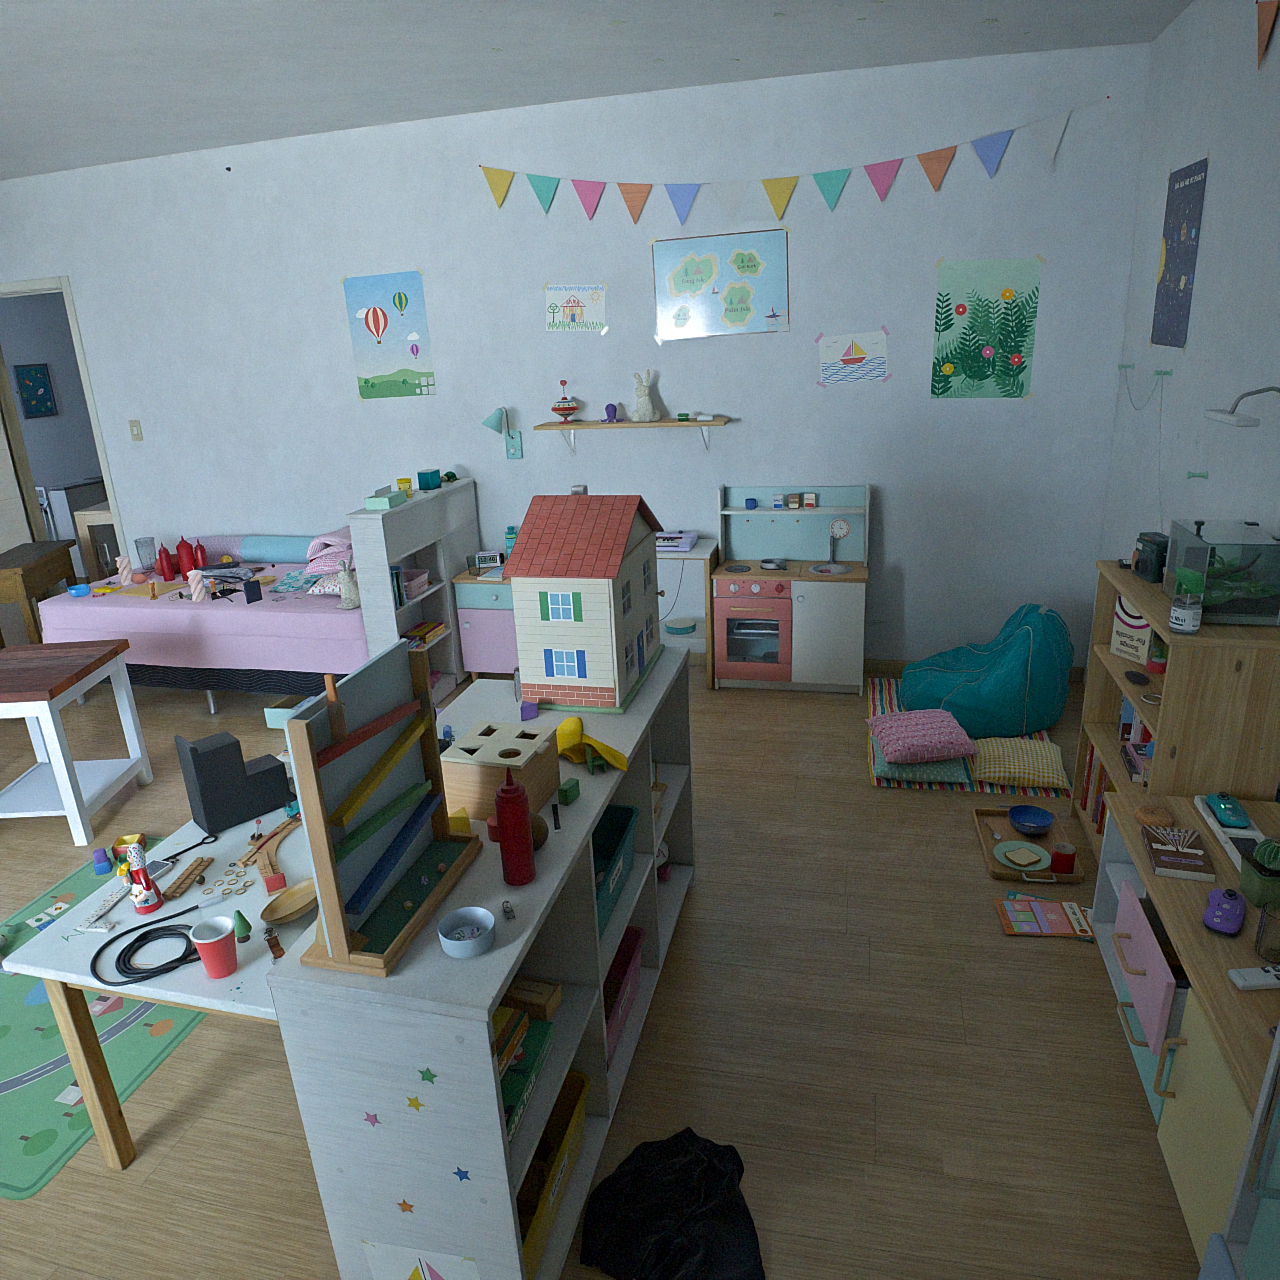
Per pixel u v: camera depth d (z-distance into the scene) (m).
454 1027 1.249
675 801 2.501
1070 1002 2.263
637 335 4.245
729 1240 1.695
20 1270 1.691
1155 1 2.942
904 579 4.312
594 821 1.701
